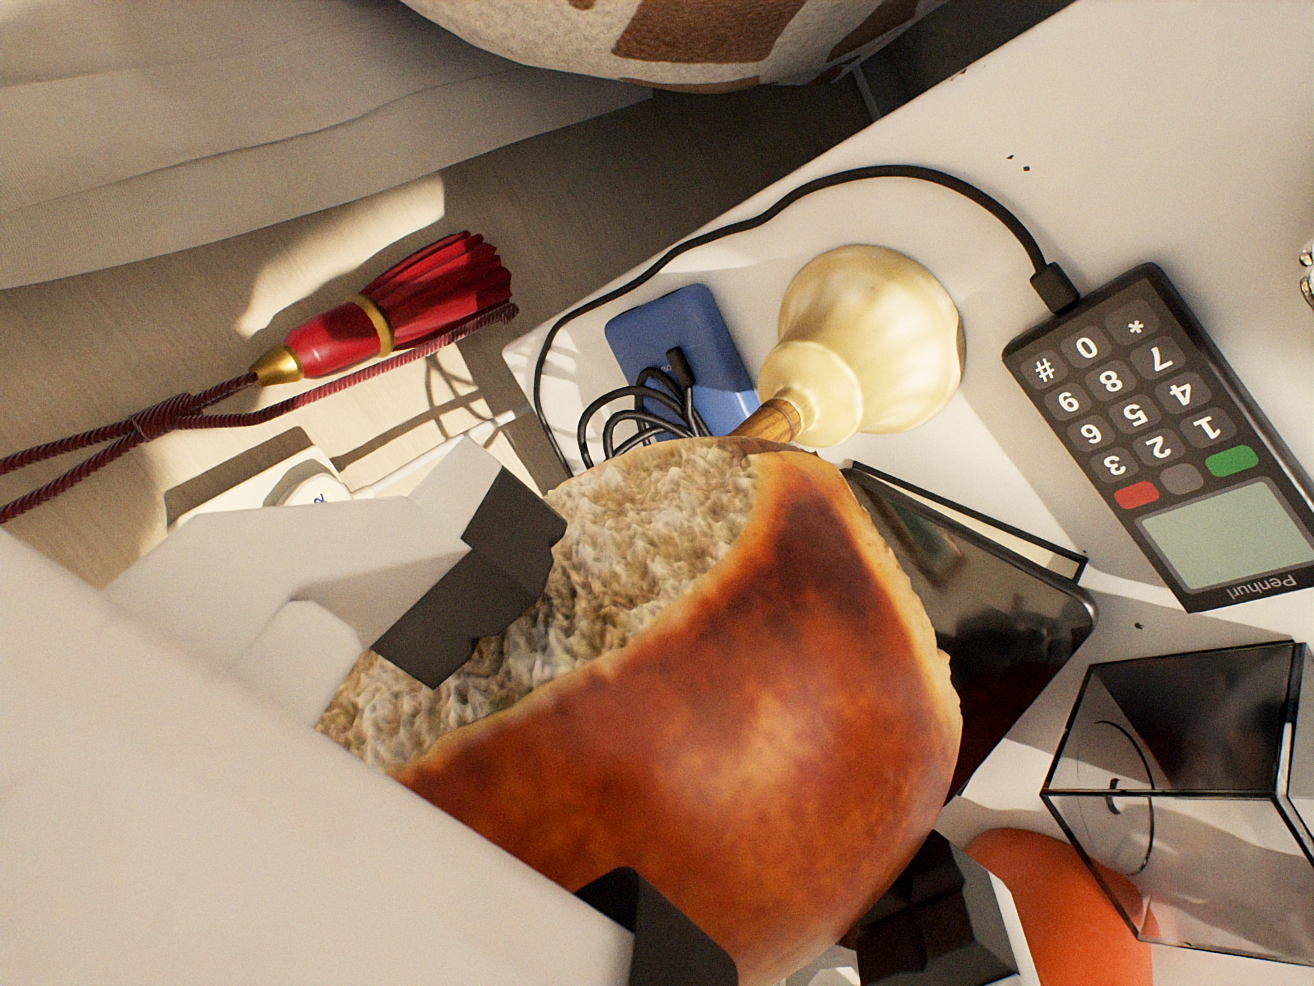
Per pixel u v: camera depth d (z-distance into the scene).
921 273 0.288
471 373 0.569
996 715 0.350
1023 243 0.258
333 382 0.443
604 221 0.677
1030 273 0.269
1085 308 0.252
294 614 0.050
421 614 0.074
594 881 0.052
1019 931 0.104
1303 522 0.246
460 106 0.467
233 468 0.455
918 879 0.105
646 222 0.712
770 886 0.079
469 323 0.503
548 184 0.642
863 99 1.009
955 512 0.336
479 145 0.487
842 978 0.301
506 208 0.611
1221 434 0.247
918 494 0.343
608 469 0.105
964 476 0.327
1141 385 0.253
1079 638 0.302
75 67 0.323
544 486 0.596
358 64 0.419
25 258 0.322
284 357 0.439
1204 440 0.250
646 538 0.090
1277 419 0.248
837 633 0.082
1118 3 0.218
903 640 0.087
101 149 0.322
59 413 0.404
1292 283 0.227
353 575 0.057
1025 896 0.376
